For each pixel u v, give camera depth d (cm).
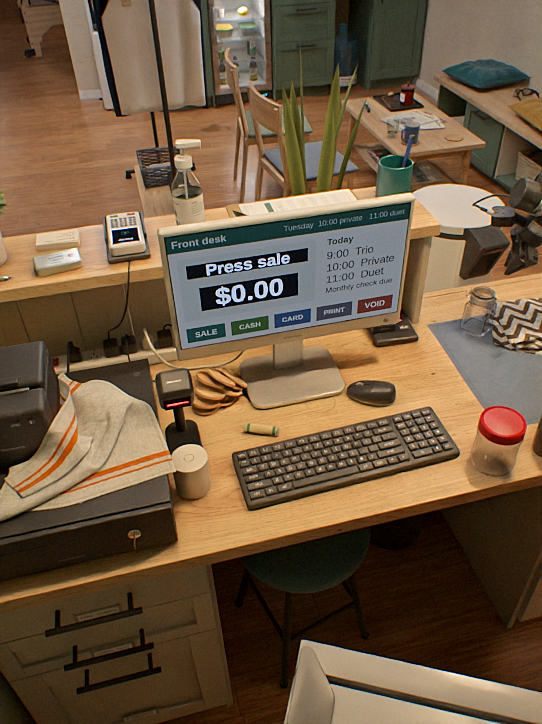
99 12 266.3
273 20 486.2
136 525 104.5
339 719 79.4
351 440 125.5
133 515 102.8
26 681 124.2
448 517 200.1
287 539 112.5
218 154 441.4
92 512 102.9
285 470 120.7
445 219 214.4
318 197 151.2
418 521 187.4
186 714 152.6
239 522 113.8
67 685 130.9
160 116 504.7
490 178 399.9
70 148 456.5
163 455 112.0
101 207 381.8
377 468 120.8
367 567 190.5
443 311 162.3
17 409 104.4
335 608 180.7
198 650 134.0
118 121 498.0
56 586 104.9
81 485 107.1
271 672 167.3
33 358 113.3
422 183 358.4
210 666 140.0
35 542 100.7
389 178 141.9
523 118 350.8
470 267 215.3
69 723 140.1
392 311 136.8
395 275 130.8
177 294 120.2
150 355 146.4
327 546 141.6
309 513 115.0
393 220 122.1
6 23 779.1
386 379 142.6
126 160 437.0
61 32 735.5
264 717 158.8
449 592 183.6
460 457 124.4
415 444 124.4
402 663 84.5
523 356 147.6
